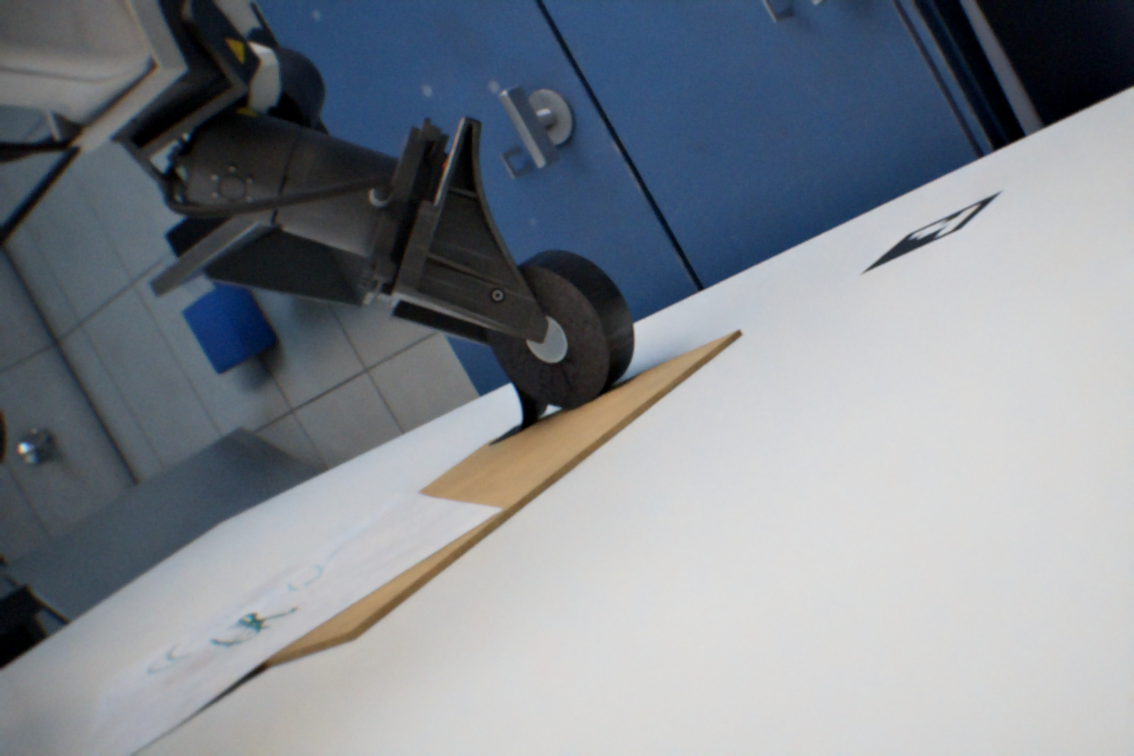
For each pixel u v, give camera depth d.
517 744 0.366
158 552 2.080
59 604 1.961
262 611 0.772
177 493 2.187
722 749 0.296
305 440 2.363
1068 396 0.397
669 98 1.254
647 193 1.309
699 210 1.282
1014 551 0.314
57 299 2.571
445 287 0.835
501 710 0.400
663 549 0.474
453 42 1.342
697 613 0.391
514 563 0.576
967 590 0.307
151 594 1.266
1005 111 1.157
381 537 0.798
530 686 0.408
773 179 1.235
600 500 0.603
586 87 1.296
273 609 0.762
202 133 0.821
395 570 0.675
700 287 1.319
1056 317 0.485
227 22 0.816
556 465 0.718
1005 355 0.475
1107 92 1.225
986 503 0.352
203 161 0.816
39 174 2.462
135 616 1.163
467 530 0.674
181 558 1.455
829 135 1.194
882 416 0.486
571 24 1.273
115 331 2.514
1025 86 1.195
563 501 0.644
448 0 1.327
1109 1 1.206
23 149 0.728
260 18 1.887
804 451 0.498
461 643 0.497
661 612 0.410
